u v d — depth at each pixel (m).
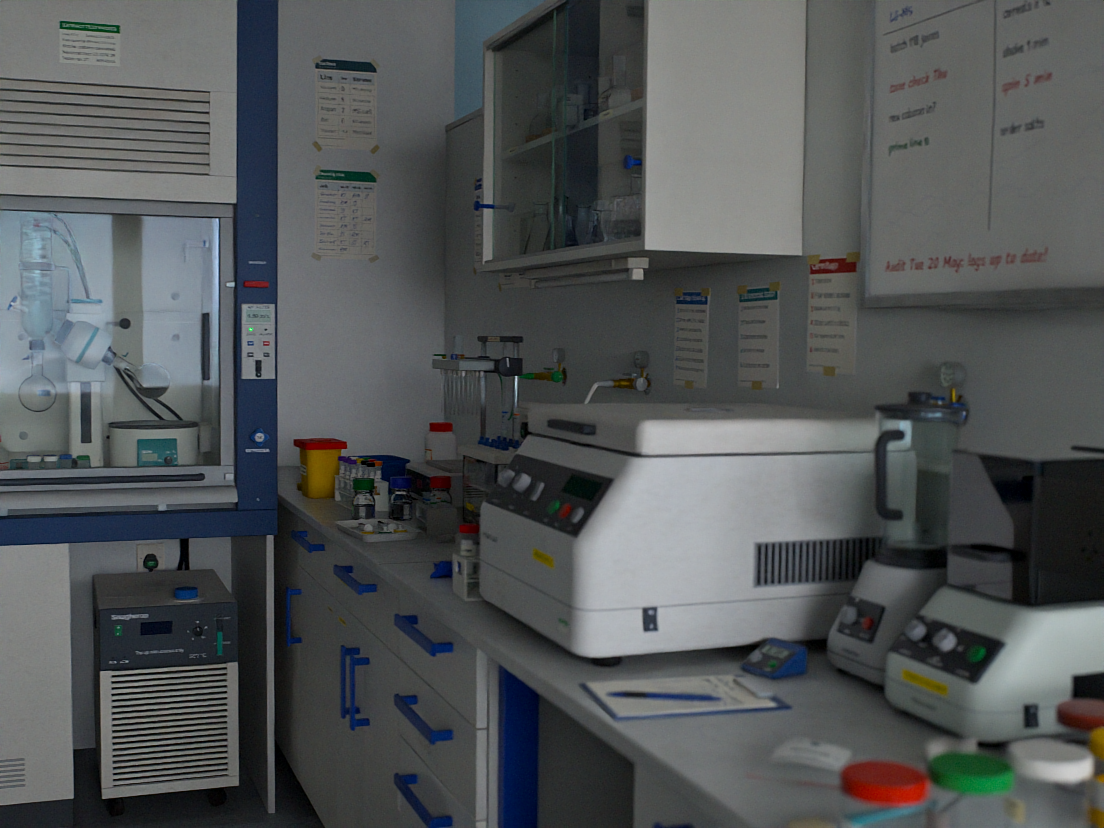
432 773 2.359
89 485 3.461
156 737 3.636
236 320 3.531
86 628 4.249
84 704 4.260
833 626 1.780
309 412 4.492
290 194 4.425
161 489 3.509
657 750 1.438
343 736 3.075
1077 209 1.766
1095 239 1.736
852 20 2.277
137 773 3.624
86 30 3.350
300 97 4.417
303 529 3.523
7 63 3.289
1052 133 1.808
